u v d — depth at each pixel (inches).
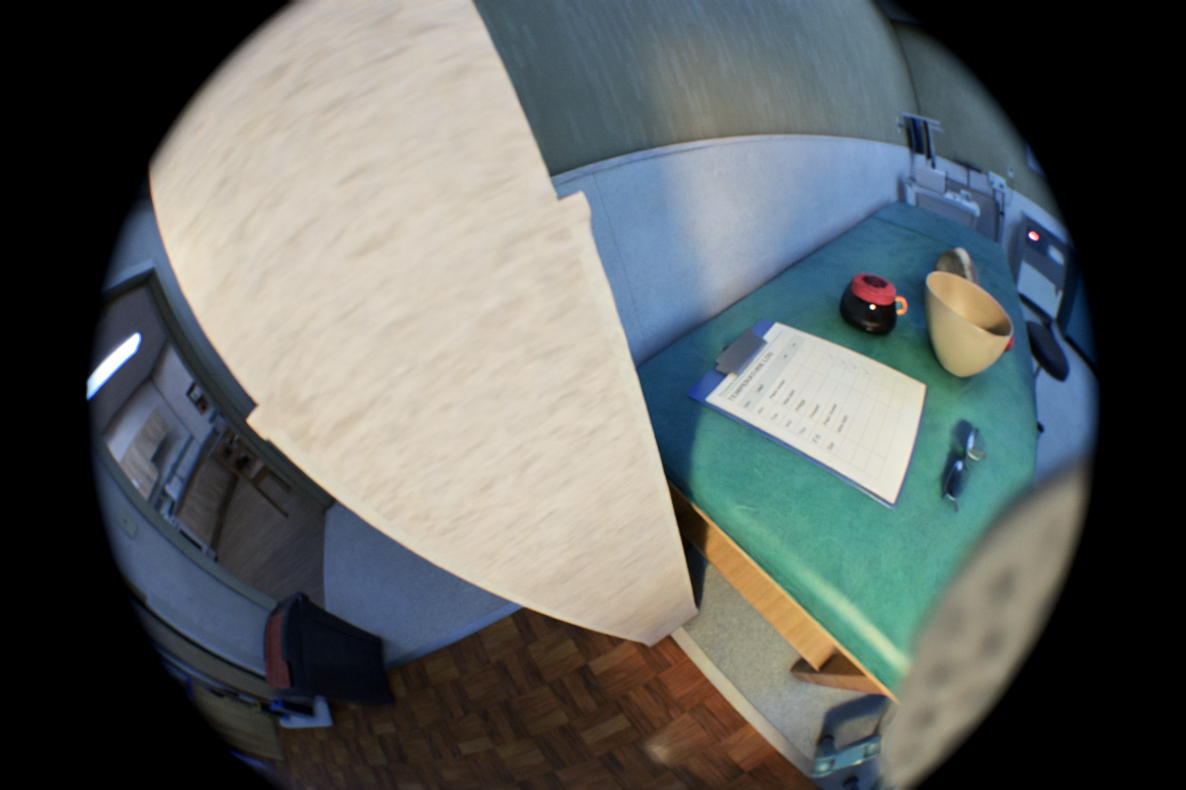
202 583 14.05
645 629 21.20
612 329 5.80
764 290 22.63
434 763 19.19
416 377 4.39
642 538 10.82
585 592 11.09
